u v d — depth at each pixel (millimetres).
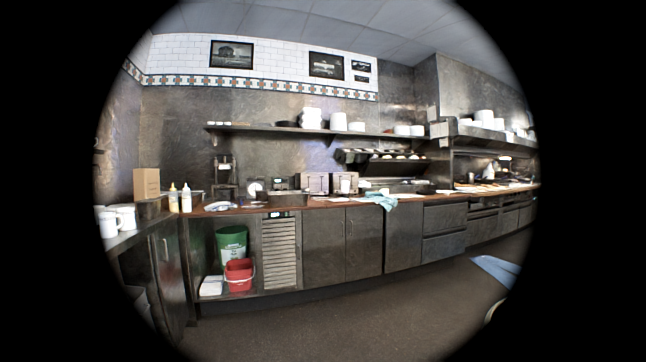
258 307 1513
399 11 1696
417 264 1814
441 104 2373
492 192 2106
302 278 1505
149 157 1840
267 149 2194
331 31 2055
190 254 1267
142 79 1754
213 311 1410
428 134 2573
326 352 1106
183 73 1907
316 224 1501
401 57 2540
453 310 1387
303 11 1740
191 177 1972
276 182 2056
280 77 2211
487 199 2388
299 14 1785
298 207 1427
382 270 1737
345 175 2071
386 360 1012
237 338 1197
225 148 2064
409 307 1501
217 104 2025
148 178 1258
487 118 2338
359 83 2509
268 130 2055
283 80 2223
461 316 1297
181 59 1891
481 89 2642
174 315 958
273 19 1841
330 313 1486
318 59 2330
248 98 2118
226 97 2049
